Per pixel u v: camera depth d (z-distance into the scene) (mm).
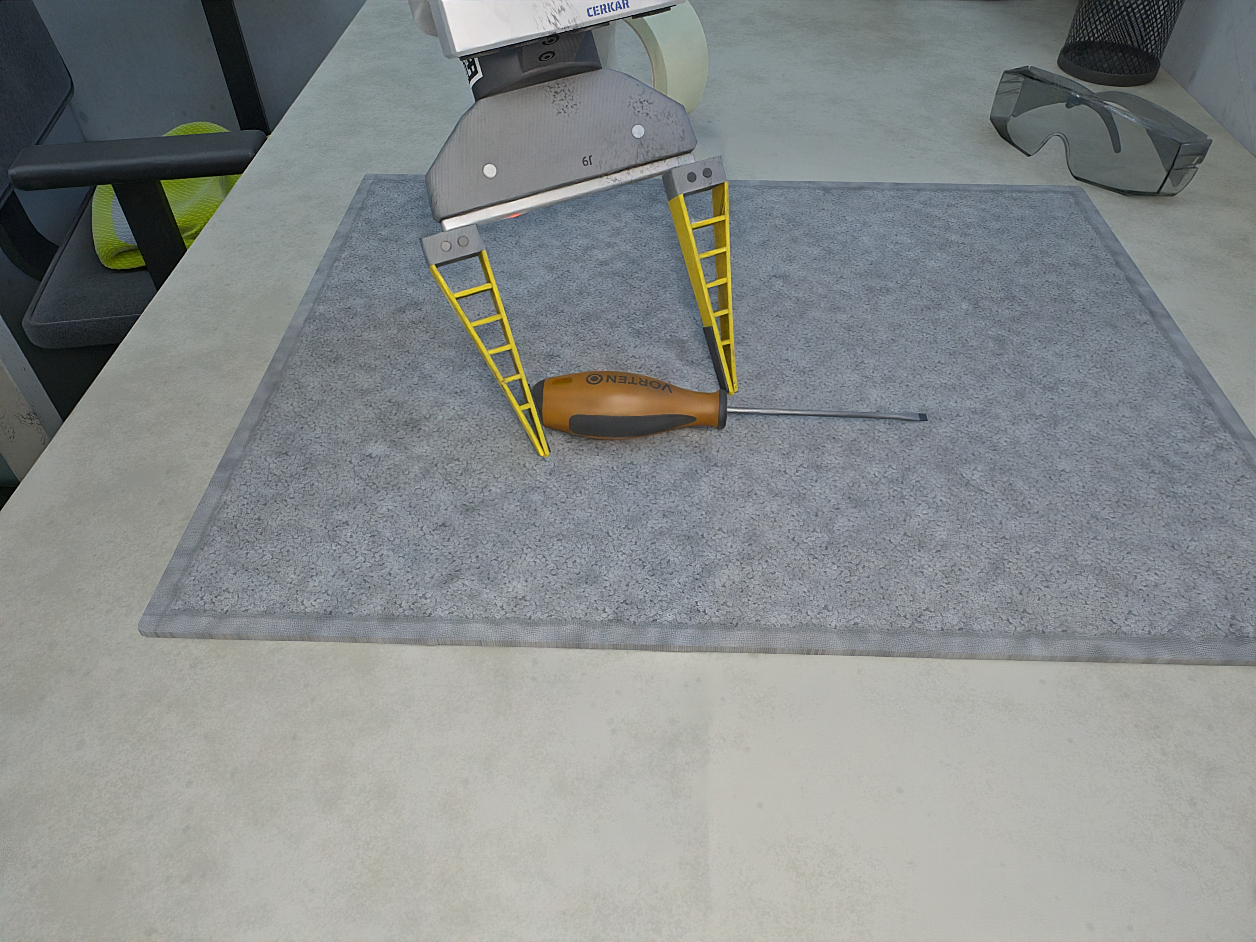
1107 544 393
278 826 307
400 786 317
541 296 529
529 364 482
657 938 282
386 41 835
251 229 591
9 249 1149
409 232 580
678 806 312
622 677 349
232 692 344
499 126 385
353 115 718
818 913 287
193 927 284
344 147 677
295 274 552
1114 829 307
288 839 304
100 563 389
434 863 298
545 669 352
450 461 429
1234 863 299
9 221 1145
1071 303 525
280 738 330
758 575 380
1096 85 765
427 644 359
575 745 329
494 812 311
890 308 521
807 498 412
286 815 310
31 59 1122
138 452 439
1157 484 419
